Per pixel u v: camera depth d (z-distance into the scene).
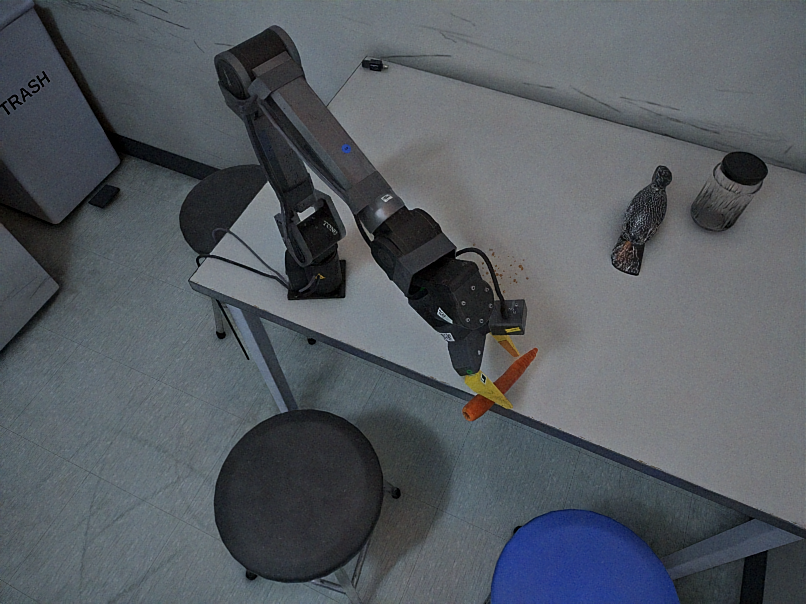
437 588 1.399
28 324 1.822
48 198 1.933
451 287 0.624
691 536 1.458
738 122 1.126
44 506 1.515
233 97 0.660
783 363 0.903
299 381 1.704
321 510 1.058
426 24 1.246
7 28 1.616
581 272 1.003
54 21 1.784
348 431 1.145
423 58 1.318
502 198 1.100
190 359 1.748
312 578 1.013
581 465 1.559
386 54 1.353
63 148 1.919
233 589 1.402
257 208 1.093
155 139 2.077
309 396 1.678
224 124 1.833
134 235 2.017
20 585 1.412
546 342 0.928
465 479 1.542
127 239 2.008
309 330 0.949
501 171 1.140
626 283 0.990
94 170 2.070
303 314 0.962
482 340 0.759
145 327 1.812
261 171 1.539
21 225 2.048
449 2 1.183
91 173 2.062
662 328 0.940
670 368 0.901
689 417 0.856
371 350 0.924
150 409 1.661
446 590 1.396
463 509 1.499
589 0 1.064
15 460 1.583
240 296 0.983
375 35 1.324
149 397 1.681
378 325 0.949
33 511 1.508
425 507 1.503
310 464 1.105
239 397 1.678
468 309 0.644
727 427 0.847
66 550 1.455
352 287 0.991
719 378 0.890
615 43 1.106
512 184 1.120
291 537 1.033
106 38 1.742
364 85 1.291
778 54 1.002
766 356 0.910
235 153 1.934
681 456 0.824
